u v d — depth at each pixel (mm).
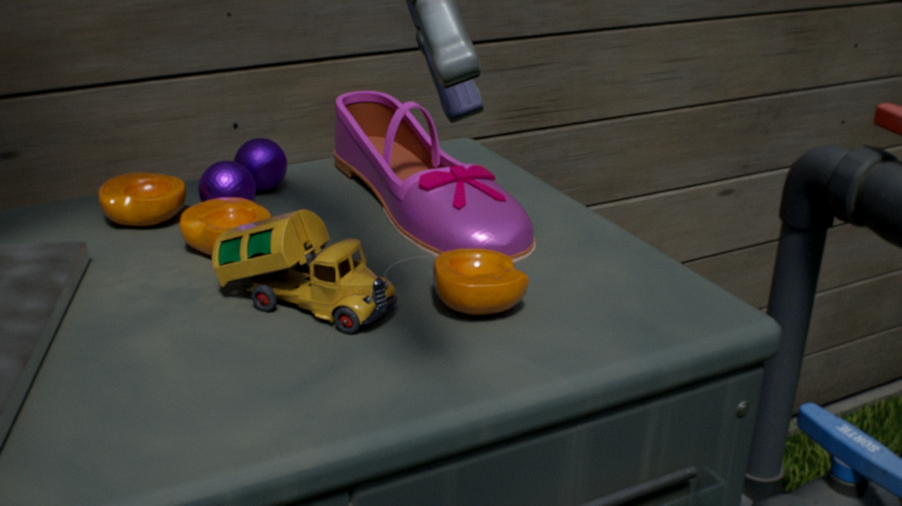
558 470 603
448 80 398
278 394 559
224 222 724
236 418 537
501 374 582
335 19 1127
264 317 638
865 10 1514
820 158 1054
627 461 629
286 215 639
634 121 1384
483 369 587
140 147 1080
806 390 1805
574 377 582
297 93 1141
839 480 860
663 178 1449
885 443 1784
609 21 1301
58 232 749
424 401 556
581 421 599
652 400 621
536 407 567
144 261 707
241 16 1077
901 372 1931
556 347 611
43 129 1025
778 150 1538
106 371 576
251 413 542
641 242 752
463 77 399
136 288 670
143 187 775
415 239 737
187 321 631
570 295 672
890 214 965
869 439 853
